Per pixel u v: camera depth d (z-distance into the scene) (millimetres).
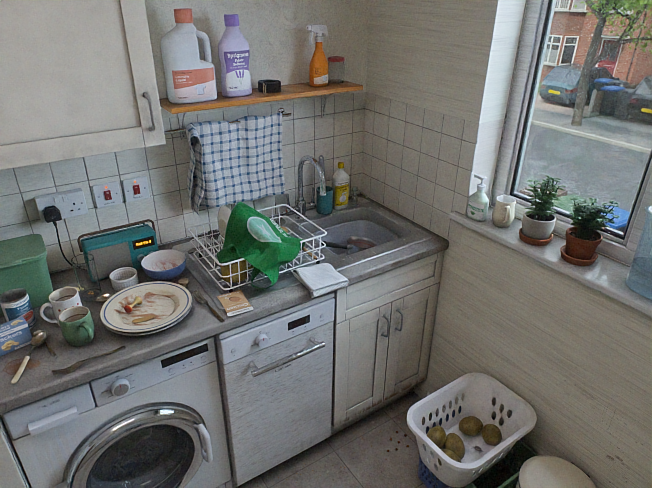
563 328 1633
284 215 2181
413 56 1888
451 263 2005
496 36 1584
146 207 1838
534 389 1806
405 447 2175
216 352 1627
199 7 1660
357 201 2286
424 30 1809
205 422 1700
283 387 1802
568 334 1622
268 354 1689
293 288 1663
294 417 1908
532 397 1824
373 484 2014
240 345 1596
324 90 1862
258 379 1712
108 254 1663
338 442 2196
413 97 1945
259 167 1962
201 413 1673
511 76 1703
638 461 1527
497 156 1842
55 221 1629
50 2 1176
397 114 2049
